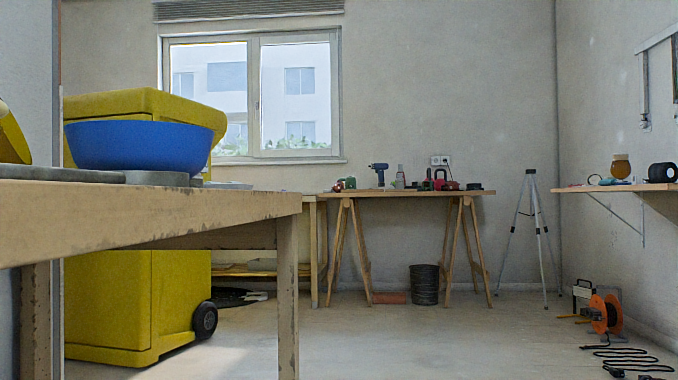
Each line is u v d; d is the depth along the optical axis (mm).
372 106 3834
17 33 842
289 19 3919
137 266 2126
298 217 3881
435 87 3784
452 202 3661
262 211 561
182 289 2422
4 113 280
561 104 3594
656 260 2351
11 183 188
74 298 2249
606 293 2901
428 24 3799
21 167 239
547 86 3694
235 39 4052
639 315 2521
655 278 2363
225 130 2763
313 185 3873
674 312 2210
